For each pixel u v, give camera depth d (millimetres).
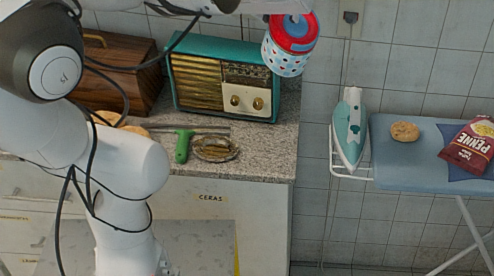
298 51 1096
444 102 1715
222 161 1334
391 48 1571
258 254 1590
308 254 2289
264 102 1442
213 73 1384
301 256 2298
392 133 1515
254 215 1460
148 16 1493
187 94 1436
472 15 1506
